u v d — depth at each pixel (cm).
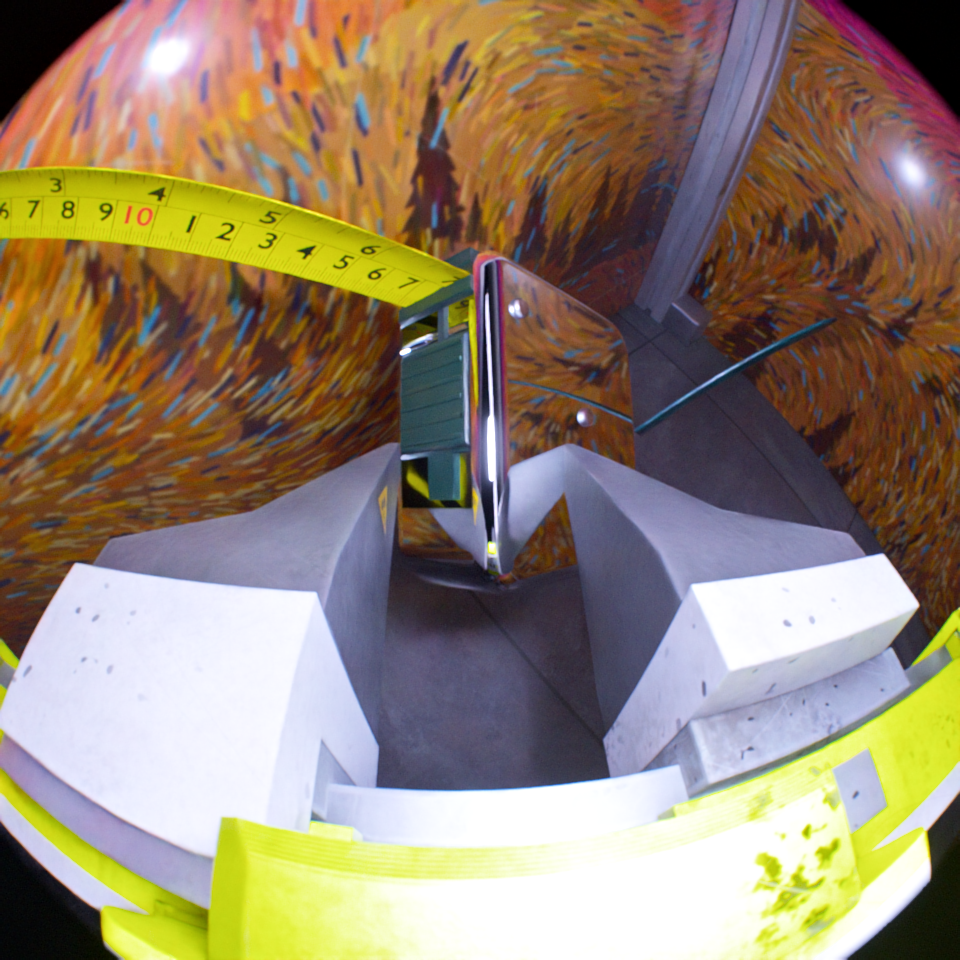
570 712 28.1
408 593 31.3
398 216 18.6
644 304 44.4
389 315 24.1
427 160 16.6
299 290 18.4
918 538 28.9
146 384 15.5
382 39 9.6
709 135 24.4
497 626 30.6
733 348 41.7
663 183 29.1
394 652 29.4
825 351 31.5
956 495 22.5
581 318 11.0
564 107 17.5
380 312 23.4
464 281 8.6
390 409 31.8
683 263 36.5
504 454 8.4
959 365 17.8
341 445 31.0
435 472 9.5
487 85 14.2
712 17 12.6
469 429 8.5
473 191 20.0
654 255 38.8
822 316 29.8
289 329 19.8
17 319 7.8
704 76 18.8
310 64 9.2
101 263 9.8
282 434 25.5
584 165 22.7
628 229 32.3
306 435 27.3
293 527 5.4
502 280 8.6
